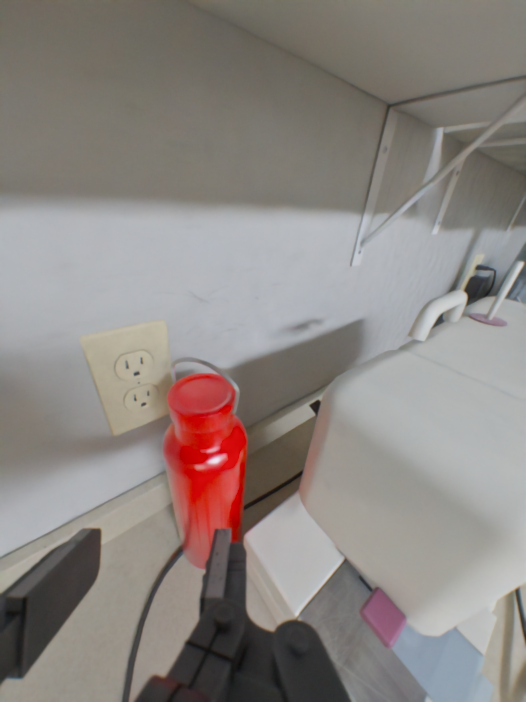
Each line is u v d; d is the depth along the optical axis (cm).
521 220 85.0
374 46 18.3
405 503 11.4
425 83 23.1
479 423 11.0
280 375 39.4
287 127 22.7
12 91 12.9
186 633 23.7
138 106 16.1
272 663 5.8
